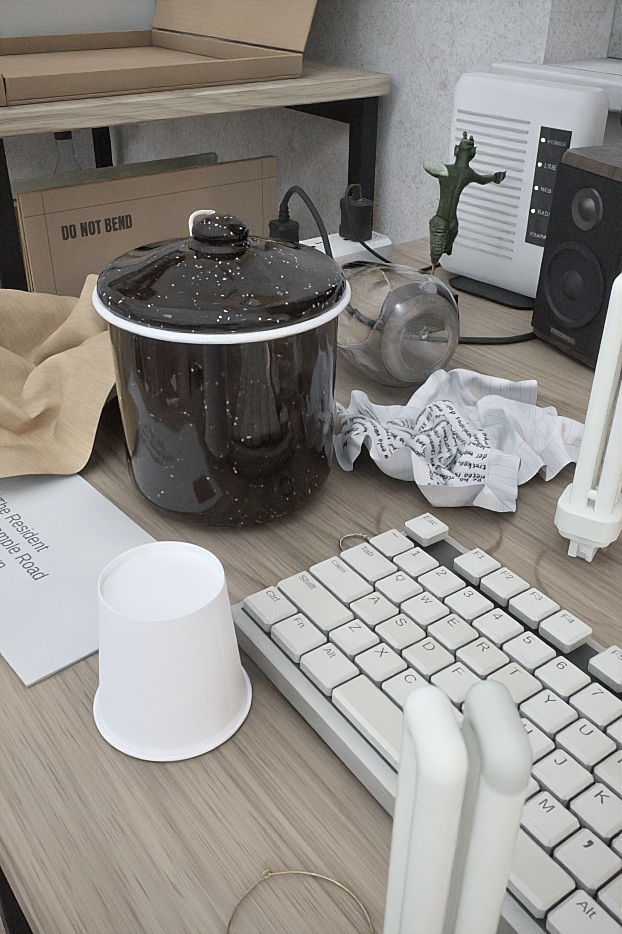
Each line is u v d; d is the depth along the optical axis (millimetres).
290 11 960
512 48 877
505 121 757
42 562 472
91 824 336
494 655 377
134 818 339
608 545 495
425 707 175
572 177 655
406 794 190
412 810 180
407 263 916
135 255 483
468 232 829
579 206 650
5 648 415
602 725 345
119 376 474
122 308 435
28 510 514
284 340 440
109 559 475
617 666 369
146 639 337
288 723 380
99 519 507
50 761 361
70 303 698
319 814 341
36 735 373
